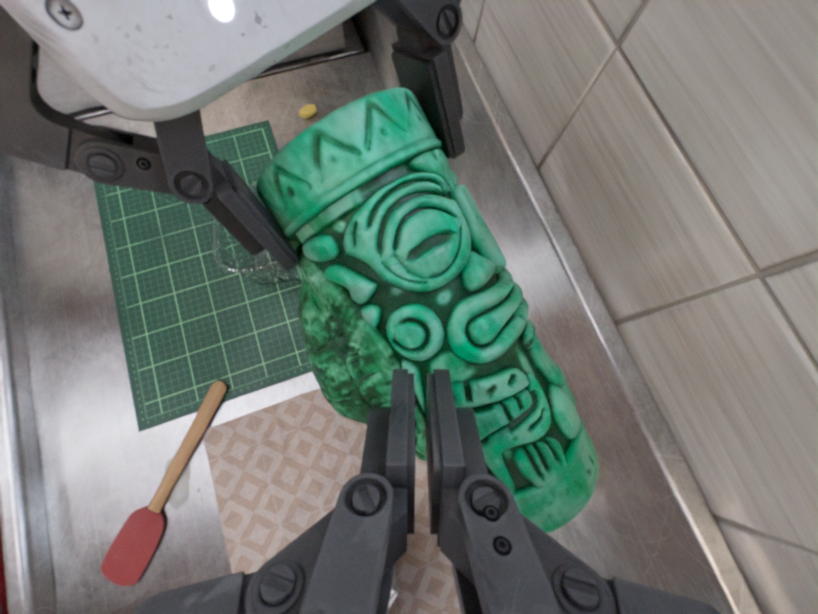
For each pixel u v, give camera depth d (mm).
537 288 351
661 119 202
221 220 126
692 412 246
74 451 481
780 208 161
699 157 187
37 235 553
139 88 80
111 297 535
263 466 485
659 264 233
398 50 136
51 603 435
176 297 536
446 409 97
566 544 479
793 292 167
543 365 153
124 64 77
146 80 80
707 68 171
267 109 628
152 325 524
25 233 553
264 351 522
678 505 258
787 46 142
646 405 271
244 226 131
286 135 617
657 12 184
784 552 215
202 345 520
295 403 508
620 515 341
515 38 295
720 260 194
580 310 294
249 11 81
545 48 267
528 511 151
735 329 199
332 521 72
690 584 274
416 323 131
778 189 160
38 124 91
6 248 533
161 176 109
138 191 576
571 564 69
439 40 118
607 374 288
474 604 78
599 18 219
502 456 148
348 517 73
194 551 459
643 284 251
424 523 477
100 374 507
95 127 103
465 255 128
